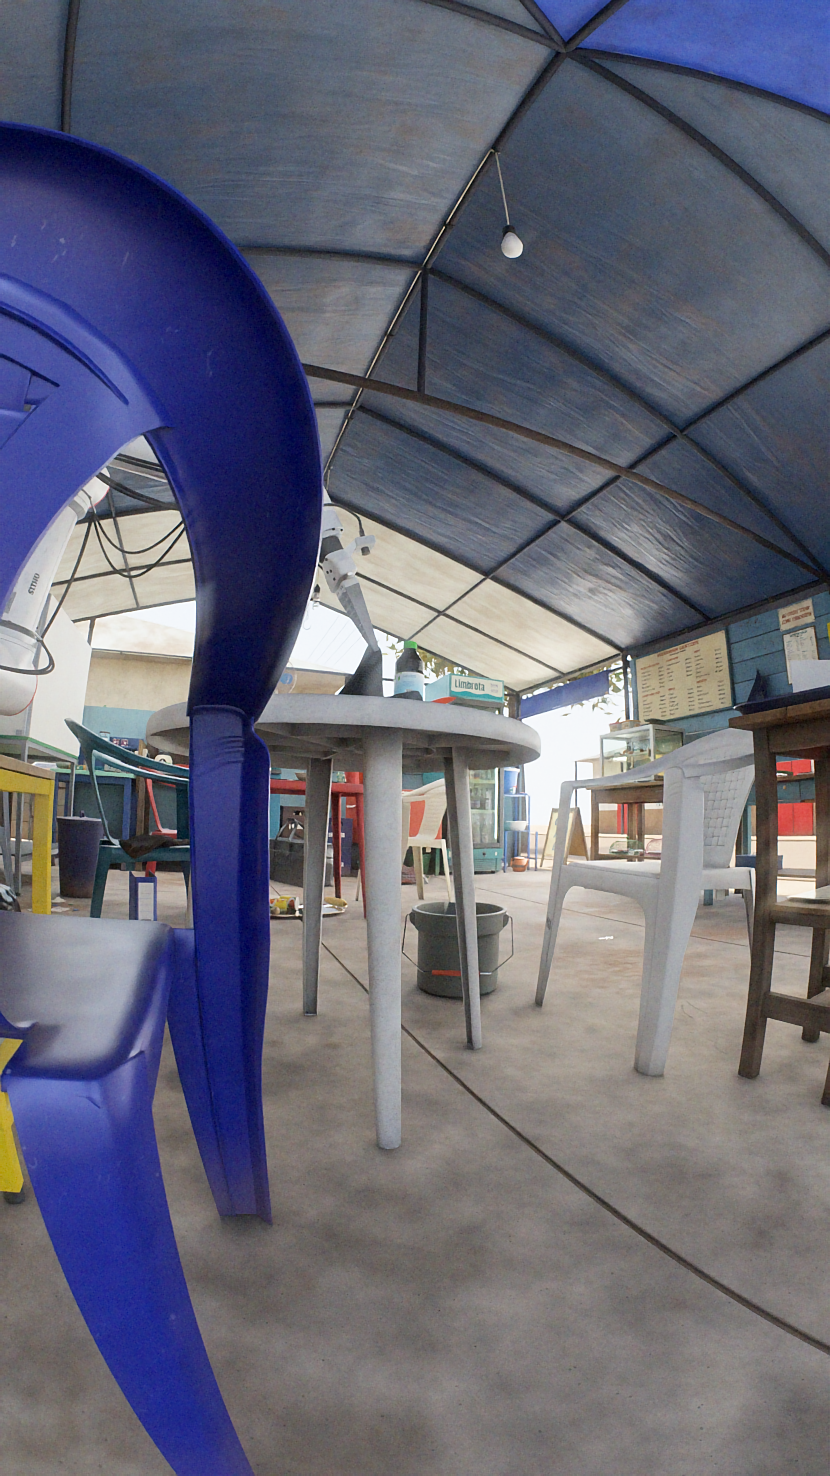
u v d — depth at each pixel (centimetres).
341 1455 18.2
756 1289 33.0
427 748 119.1
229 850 54.3
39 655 254.7
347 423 289.4
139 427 19.0
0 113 51.6
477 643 533.3
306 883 132.0
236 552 30.0
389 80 85.5
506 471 297.8
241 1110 53.1
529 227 148.6
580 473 279.3
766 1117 69.6
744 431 209.1
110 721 459.7
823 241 108.1
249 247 148.6
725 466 237.0
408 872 444.2
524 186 132.1
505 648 528.3
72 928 41.9
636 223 131.8
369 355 235.4
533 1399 24.7
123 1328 14.5
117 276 15.4
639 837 434.4
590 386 221.0
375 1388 26.6
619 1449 17.1
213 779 53.9
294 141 103.1
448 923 152.8
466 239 163.0
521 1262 45.2
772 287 134.8
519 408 244.5
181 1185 55.7
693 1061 97.5
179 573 429.5
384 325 215.0
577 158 114.9
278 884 394.5
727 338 165.3
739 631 347.0
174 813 474.2
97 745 144.1
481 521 349.7
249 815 53.8
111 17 37.7
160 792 471.3
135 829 445.2
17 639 75.1
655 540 308.6
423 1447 19.6
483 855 515.8
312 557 30.0
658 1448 16.2
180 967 51.6
